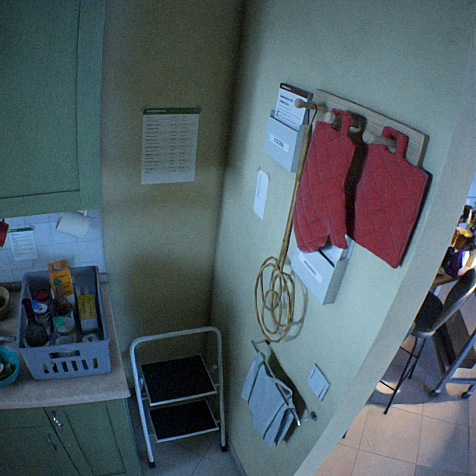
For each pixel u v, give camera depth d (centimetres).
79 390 105.9
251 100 119.5
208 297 182.3
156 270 162.9
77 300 139.5
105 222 142.1
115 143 127.2
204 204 154.1
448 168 54.9
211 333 188.3
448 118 51.3
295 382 109.3
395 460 174.5
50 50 74.4
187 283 173.0
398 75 59.9
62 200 95.5
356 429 195.6
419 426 195.3
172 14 109.1
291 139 92.9
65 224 108.1
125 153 130.6
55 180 92.6
